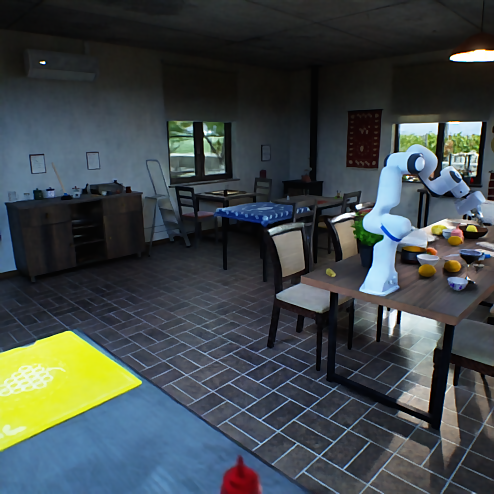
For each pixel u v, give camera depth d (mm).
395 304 1961
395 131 6584
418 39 5129
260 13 4049
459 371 2487
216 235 6163
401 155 2021
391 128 6496
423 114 6084
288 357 2918
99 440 832
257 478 529
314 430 2165
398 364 2792
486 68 5378
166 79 5793
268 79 7275
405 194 6543
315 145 7312
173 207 5730
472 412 2264
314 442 2075
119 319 3583
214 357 2933
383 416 2261
